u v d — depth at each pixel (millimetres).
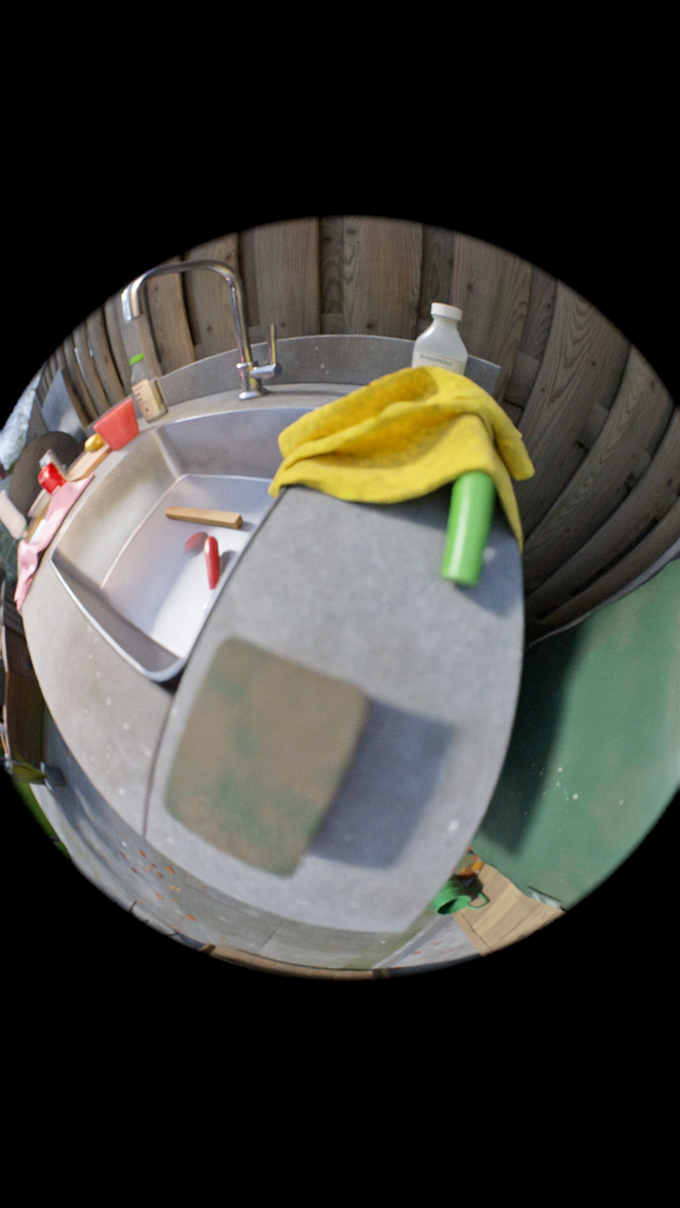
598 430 194
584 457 277
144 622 274
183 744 68
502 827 167
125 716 94
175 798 56
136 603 287
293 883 58
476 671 113
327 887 58
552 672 251
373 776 92
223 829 53
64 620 119
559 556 550
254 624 124
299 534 150
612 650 149
